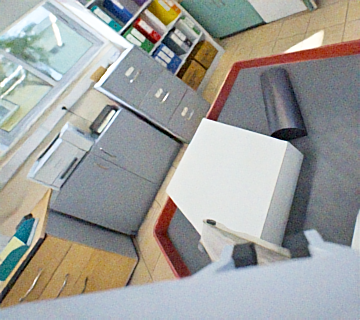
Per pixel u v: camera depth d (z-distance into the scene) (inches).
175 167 70.12
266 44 79.13
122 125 63.14
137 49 64.87
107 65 79.49
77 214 53.35
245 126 17.09
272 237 9.72
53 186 52.32
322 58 15.96
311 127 12.86
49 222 47.68
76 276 45.35
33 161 63.76
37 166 56.37
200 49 94.57
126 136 63.36
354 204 9.08
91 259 47.37
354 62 13.63
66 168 54.00
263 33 86.52
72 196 53.29
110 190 58.62
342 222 8.99
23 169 62.16
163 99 67.62
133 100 61.76
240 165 12.63
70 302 2.27
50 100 72.46
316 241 2.96
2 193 58.83
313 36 62.58
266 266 2.05
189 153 17.18
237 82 22.30
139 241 59.41
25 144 62.14
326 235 9.09
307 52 16.31
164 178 70.26
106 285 48.33
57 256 43.98
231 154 13.75
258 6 81.67
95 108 76.09
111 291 2.33
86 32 82.58
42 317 2.12
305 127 13.15
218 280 1.97
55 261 43.68
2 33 65.34
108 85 58.22
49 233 44.36
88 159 56.58
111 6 77.22
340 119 11.90
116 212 58.69
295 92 15.60
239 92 20.83
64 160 54.39
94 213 55.56
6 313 2.37
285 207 10.53
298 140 12.92
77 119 72.24
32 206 62.13
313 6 72.30
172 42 88.39
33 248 40.82
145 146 66.35
